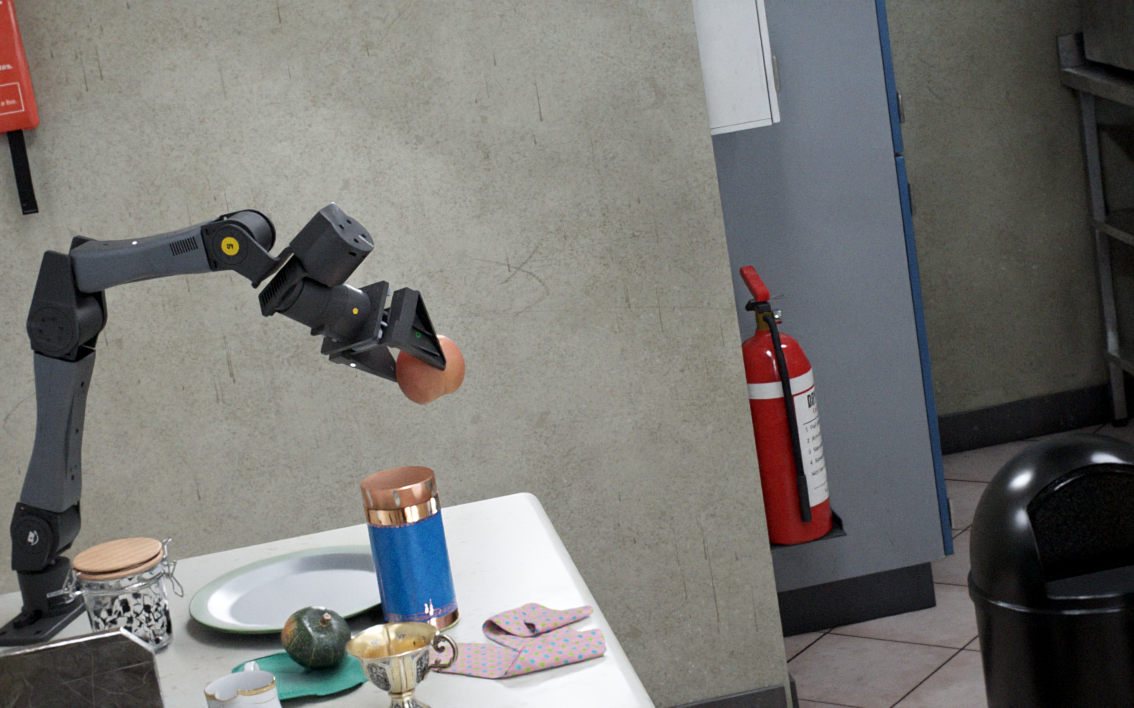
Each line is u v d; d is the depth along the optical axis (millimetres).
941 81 5677
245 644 2684
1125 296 5855
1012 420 5860
